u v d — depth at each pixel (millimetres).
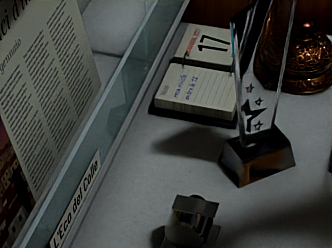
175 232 959
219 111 1137
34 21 684
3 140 649
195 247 966
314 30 1200
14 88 660
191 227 946
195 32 1263
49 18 707
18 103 667
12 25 652
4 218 656
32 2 679
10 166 660
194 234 951
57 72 726
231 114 1135
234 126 1137
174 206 948
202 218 960
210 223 969
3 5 639
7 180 657
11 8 650
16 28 658
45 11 700
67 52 741
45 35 702
